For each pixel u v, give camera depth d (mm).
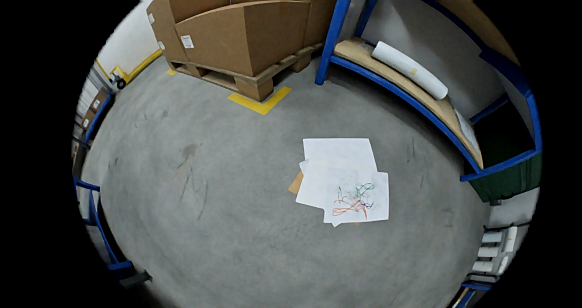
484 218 494
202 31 246
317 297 285
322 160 491
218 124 495
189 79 589
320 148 510
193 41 301
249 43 292
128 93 485
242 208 394
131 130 390
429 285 277
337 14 273
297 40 477
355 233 408
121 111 405
